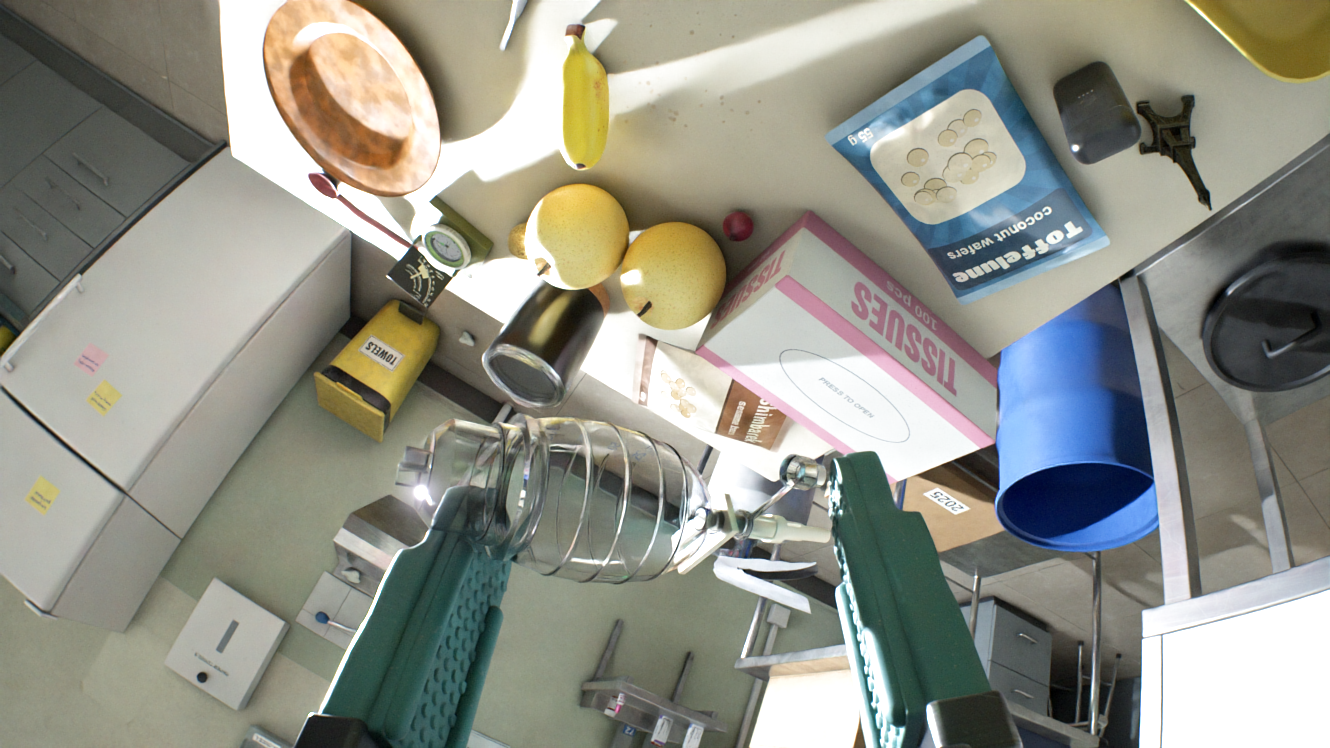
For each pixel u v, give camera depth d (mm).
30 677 1196
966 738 76
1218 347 880
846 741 979
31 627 1261
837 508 142
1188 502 625
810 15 340
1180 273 834
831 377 465
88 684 1300
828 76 367
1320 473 1301
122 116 1602
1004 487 1021
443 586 118
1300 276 723
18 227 1242
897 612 100
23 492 1015
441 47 430
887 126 357
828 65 361
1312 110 254
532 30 400
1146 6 262
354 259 1999
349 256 1911
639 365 632
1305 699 361
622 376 693
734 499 1116
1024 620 2382
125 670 1386
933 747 78
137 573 1391
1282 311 778
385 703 93
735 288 500
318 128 518
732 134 422
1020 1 290
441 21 411
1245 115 278
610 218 469
